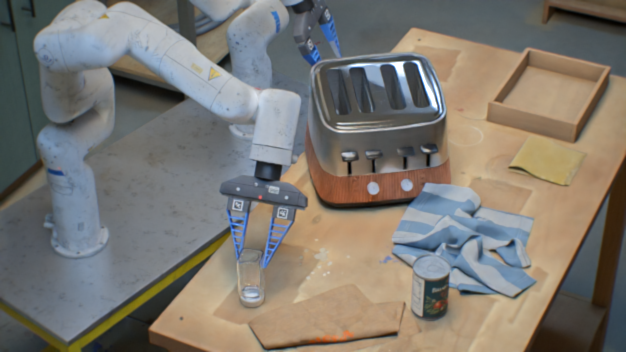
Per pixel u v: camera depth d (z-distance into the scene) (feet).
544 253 7.882
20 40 12.095
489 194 8.377
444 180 8.224
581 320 10.415
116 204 9.335
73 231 8.751
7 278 8.669
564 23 15.866
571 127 8.780
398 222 8.141
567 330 10.320
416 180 8.151
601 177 8.524
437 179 8.188
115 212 9.258
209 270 7.767
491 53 9.845
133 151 9.884
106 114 8.540
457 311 7.456
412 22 15.907
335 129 7.959
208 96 7.223
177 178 9.593
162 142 9.982
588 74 9.450
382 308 7.402
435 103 8.125
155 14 15.155
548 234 8.034
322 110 8.079
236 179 7.427
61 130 8.328
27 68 12.316
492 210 8.223
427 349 7.199
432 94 8.183
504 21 15.915
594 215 8.208
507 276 7.647
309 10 8.642
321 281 7.679
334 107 8.085
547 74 9.554
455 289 7.614
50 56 7.547
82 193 8.595
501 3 16.295
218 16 9.554
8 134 12.320
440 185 8.210
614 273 10.327
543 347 10.161
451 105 9.250
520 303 7.508
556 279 7.683
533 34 15.648
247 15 9.538
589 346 10.172
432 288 7.234
